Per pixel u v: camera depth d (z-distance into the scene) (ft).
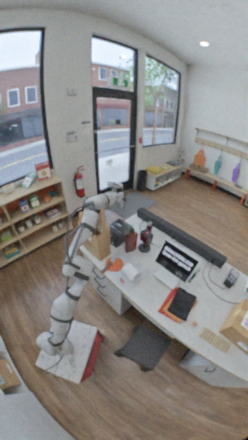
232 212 9.400
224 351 1.544
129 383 2.563
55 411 1.483
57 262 6.203
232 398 1.278
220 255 3.121
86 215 2.119
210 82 7.866
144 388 2.393
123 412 1.711
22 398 1.264
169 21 2.710
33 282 5.280
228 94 7.431
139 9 2.080
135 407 1.851
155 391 2.269
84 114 6.077
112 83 5.798
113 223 8.391
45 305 4.566
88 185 8.460
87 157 7.500
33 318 4.074
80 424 1.222
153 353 2.457
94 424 1.283
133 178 11.265
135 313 4.531
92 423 1.310
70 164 7.025
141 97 7.594
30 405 1.196
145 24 3.340
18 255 5.945
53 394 2.004
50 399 1.824
